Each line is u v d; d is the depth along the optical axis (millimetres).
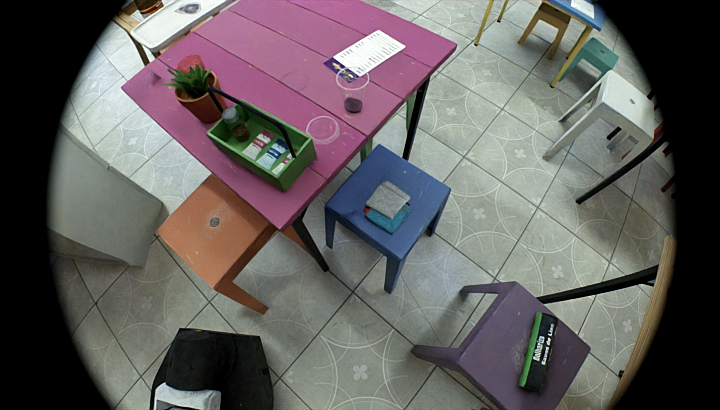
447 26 1916
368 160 940
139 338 1125
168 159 1485
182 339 812
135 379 1056
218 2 832
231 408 890
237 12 807
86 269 1241
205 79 556
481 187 1406
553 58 1809
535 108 1616
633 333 1109
